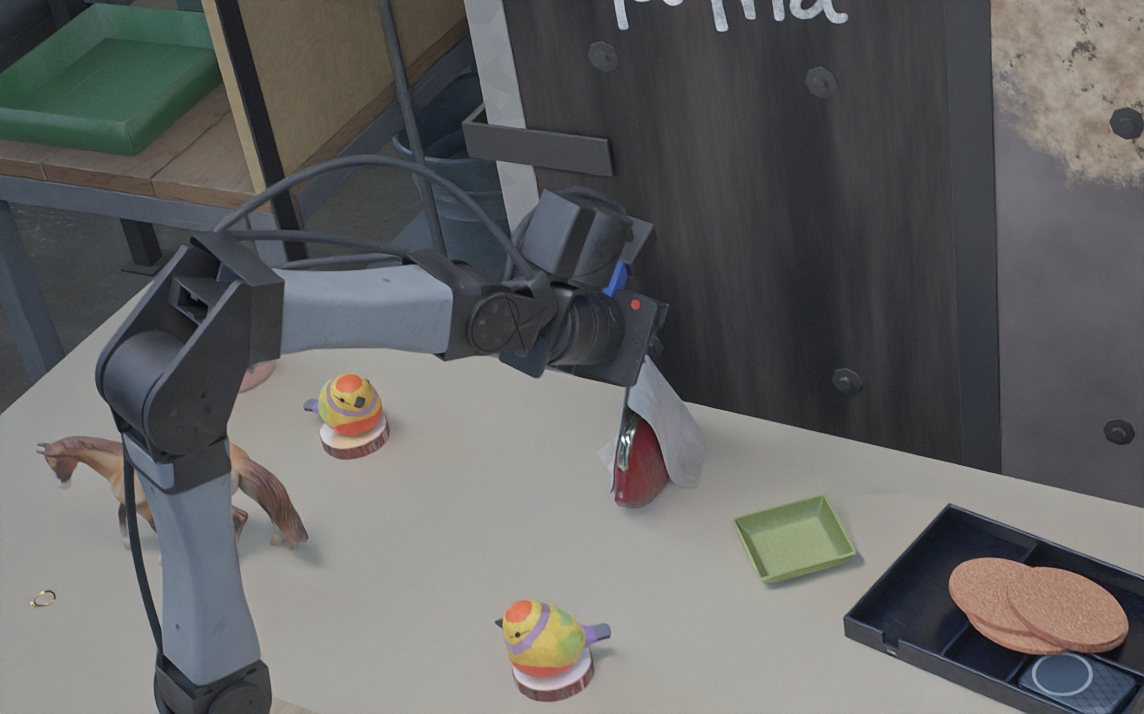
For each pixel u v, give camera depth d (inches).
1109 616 61.21
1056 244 68.18
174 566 52.39
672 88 69.92
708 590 64.79
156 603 66.25
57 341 93.80
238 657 53.89
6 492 71.69
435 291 53.56
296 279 51.22
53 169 83.30
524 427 72.21
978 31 63.50
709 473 69.39
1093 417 72.75
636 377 61.41
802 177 70.43
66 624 65.76
